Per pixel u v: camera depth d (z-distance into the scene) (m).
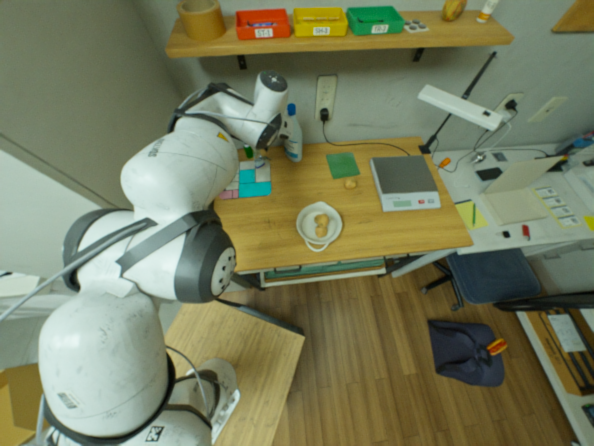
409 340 1.360
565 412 1.202
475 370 0.994
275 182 0.858
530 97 0.874
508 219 0.931
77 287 0.247
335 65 0.681
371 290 1.496
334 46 0.494
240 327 0.690
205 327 0.689
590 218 0.932
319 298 1.468
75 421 0.202
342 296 1.476
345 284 1.512
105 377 0.199
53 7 0.311
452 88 0.800
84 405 0.197
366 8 0.522
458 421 1.181
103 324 0.196
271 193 0.834
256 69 0.666
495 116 0.521
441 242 0.752
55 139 0.300
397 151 0.944
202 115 0.343
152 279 0.234
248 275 1.018
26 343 1.316
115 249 0.232
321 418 1.181
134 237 0.239
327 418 1.181
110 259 0.232
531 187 1.016
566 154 0.983
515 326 1.404
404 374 1.278
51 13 0.307
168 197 0.240
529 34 0.655
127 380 0.215
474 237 0.893
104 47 0.402
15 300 0.837
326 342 1.349
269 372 0.637
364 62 0.682
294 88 0.735
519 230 0.911
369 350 1.333
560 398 1.179
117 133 0.417
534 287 1.072
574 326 1.286
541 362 1.263
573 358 1.203
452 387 1.252
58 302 0.970
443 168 1.055
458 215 0.802
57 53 0.312
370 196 0.834
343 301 1.461
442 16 0.539
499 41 0.520
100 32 0.395
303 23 0.518
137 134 0.476
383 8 0.527
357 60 0.675
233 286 1.227
